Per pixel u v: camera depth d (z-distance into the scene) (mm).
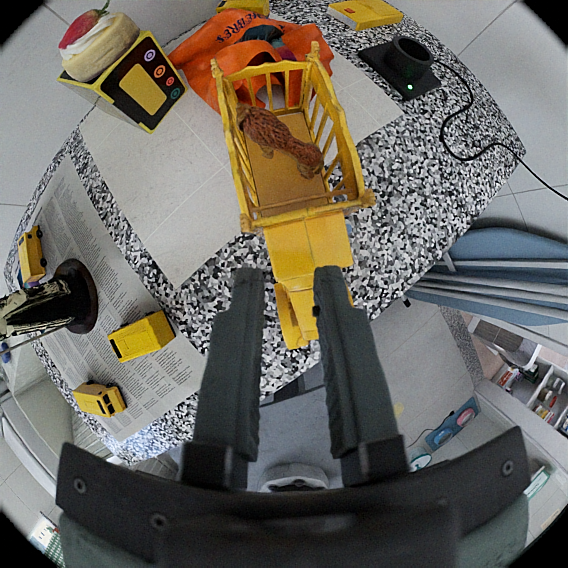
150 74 155
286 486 400
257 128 138
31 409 421
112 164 238
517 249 356
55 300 184
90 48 72
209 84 177
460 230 247
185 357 268
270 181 189
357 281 256
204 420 50
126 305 261
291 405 423
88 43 67
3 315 105
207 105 230
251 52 143
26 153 169
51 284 200
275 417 427
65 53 60
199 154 239
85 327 253
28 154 175
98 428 293
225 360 64
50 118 167
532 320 387
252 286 89
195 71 219
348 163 122
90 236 250
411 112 229
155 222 248
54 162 235
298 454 441
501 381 1142
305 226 145
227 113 110
